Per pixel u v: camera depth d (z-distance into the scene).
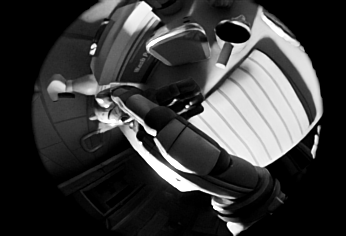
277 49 0.076
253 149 0.141
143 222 0.682
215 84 0.159
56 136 0.205
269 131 0.120
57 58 0.079
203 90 0.172
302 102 0.071
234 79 0.132
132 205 1.557
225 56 0.100
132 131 0.313
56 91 0.093
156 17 0.086
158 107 0.053
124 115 0.152
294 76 0.073
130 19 0.065
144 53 0.144
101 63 0.105
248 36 0.079
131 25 0.075
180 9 0.128
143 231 0.475
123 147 1.280
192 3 0.108
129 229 0.431
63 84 0.101
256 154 0.139
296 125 0.084
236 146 0.159
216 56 0.142
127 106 0.057
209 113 0.167
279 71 0.086
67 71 0.136
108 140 0.725
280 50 0.073
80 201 0.712
